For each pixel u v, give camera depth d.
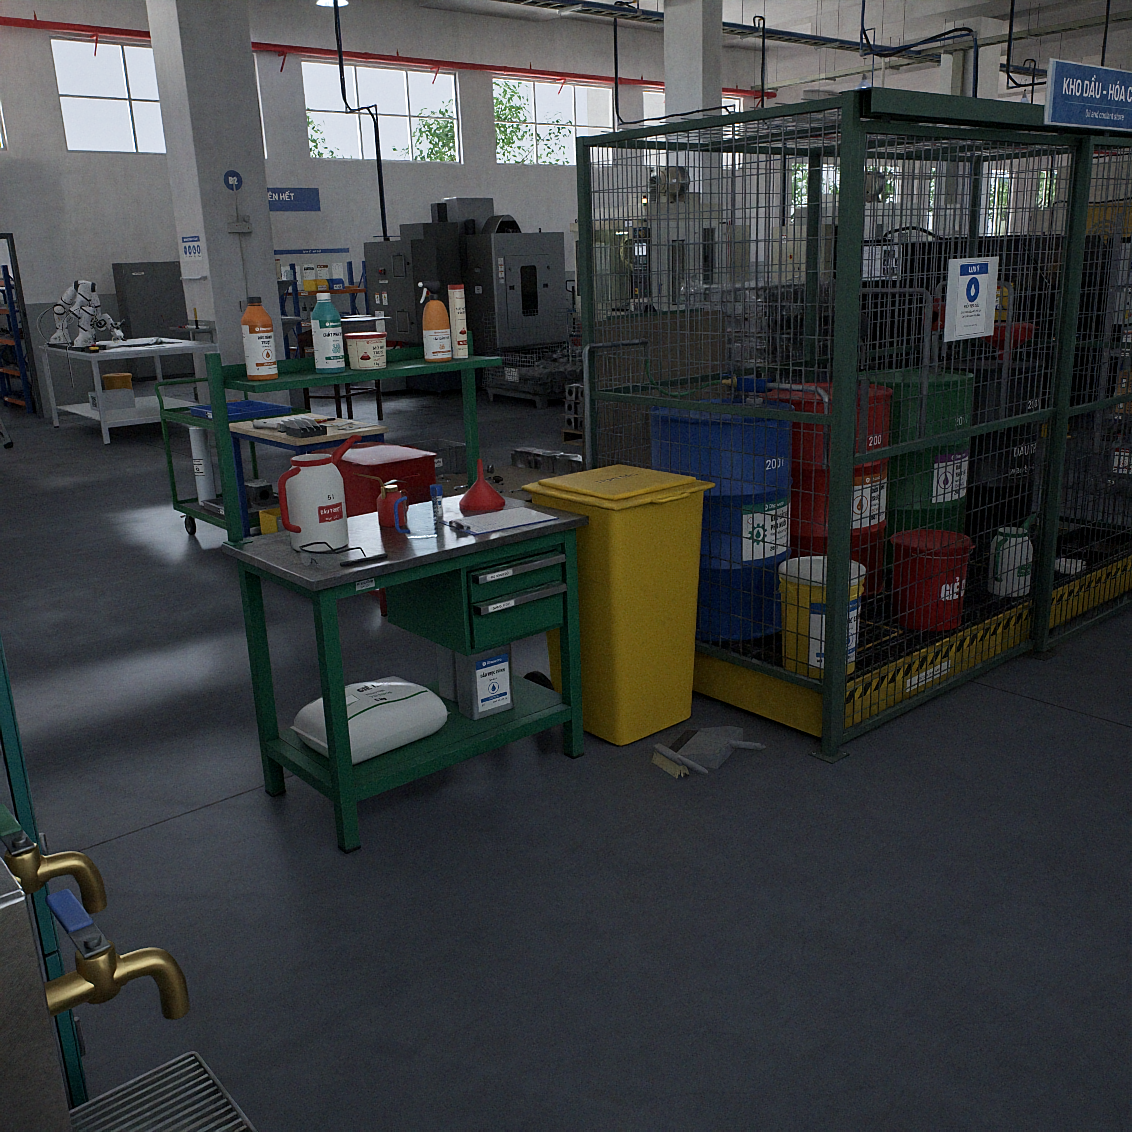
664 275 15.098
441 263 13.552
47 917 1.236
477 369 14.097
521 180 21.547
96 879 1.014
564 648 3.671
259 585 3.406
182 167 12.023
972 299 3.752
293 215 18.642
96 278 16.790
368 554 3.185
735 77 24.815
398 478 5.202
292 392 13.155
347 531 3.294
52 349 11.711
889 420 4.932
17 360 14.344
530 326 13.391
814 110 3.234
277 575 3.109
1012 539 4.623
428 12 19.564
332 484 3.198
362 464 5.154
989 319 3.849
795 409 4.499
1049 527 4.362
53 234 12.907
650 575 3.710
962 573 4.256
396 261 13.194
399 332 13.459
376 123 13.247
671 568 3.772
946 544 4.241
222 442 3.285
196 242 12.146
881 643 3.800
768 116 3.361
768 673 3.843
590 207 4.058
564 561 3.514
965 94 21.105
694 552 3.832
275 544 3.340
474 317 13.747
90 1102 1.167
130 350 10.920
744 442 4.056
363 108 13.331
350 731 3.296
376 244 13.482
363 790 3.215
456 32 20.003
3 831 0.990
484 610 3.336
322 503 3.190
